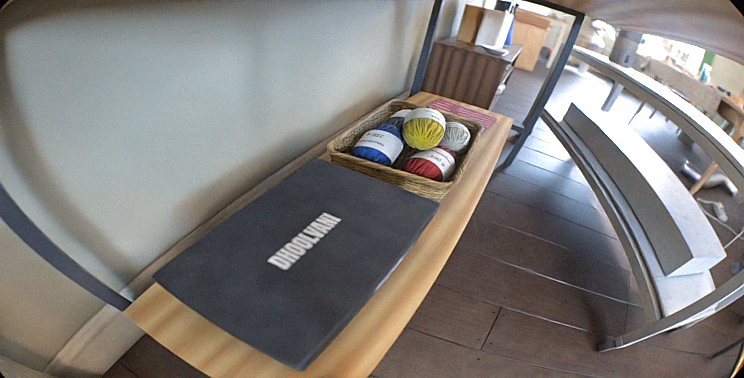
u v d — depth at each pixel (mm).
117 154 325
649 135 1813
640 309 625
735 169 288
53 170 240
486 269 732
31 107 176
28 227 177
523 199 966
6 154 167
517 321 613
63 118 225
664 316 396
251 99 506
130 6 206
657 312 417
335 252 357
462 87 1146
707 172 1020
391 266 350
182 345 322
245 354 332
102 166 310
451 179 590
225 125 488
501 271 730
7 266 187
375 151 593
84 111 247
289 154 723
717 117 2907
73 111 233
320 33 544
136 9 216
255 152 605
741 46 64
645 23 281
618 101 2445
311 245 361
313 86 646
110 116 286
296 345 259
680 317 339
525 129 976
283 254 345
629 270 748
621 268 755
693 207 560
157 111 350
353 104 865
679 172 1402
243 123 525
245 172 610
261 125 573
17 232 163
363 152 591
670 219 515
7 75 121
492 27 1044
